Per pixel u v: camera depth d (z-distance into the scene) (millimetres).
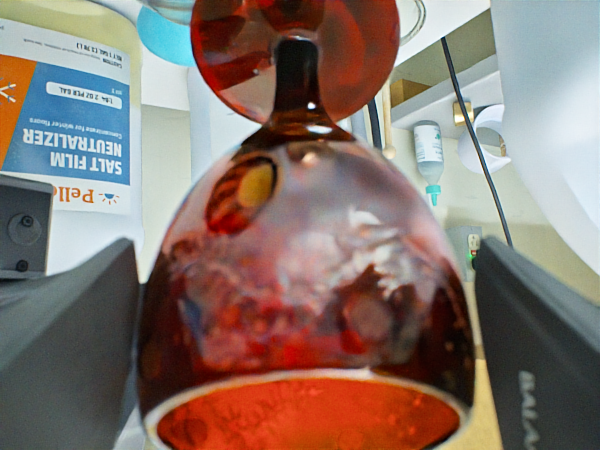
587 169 141
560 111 136
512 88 162
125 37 410
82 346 71
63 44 339
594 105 130
